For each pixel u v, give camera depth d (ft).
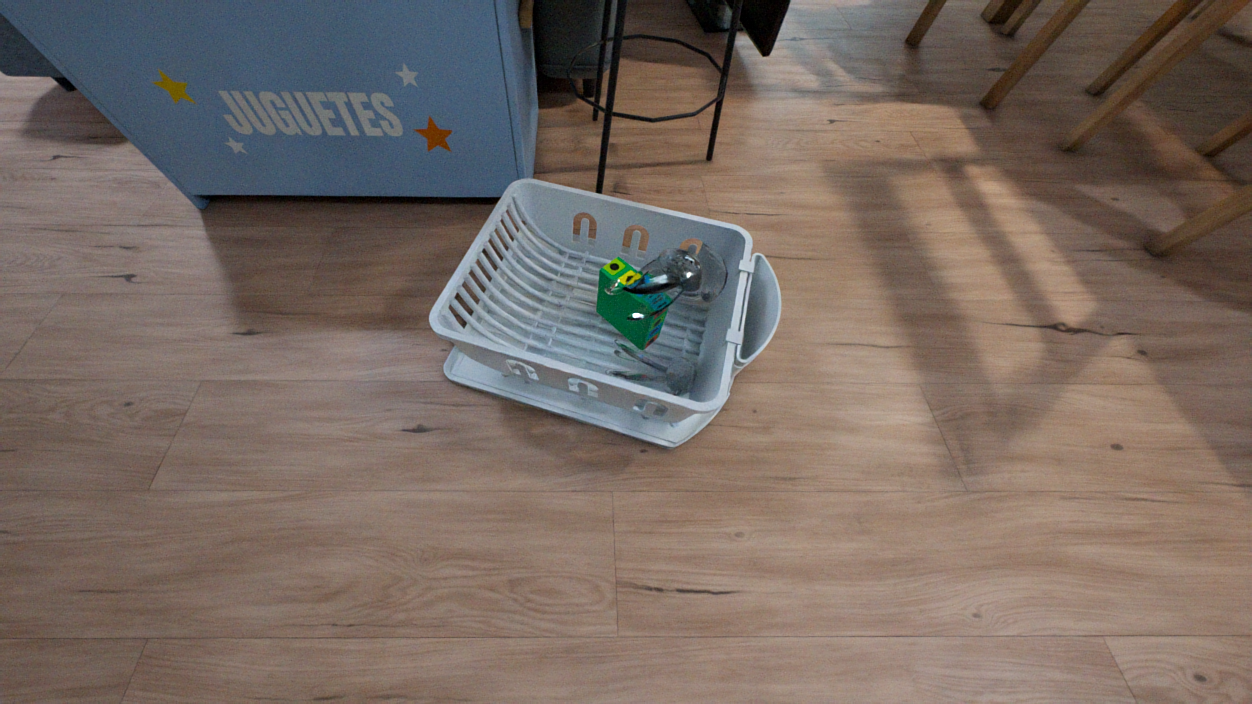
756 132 3.581
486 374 2.391
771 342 2.532
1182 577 1.926
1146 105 3.862
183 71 2.214
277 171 2.754
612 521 2.016
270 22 2.021
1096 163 3.428
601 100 3.792
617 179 3.256
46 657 1.728
